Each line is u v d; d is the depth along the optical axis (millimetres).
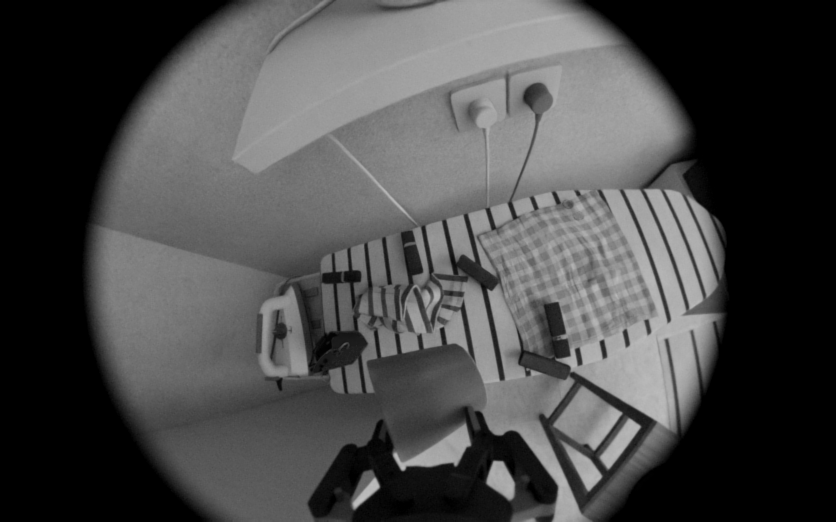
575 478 504
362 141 369
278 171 395
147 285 464
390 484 104
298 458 322
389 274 537
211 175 356
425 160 439
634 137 388
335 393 842
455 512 88
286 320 551
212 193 401
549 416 946
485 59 93
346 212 580
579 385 911
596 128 371
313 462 309
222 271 702
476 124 318
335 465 128
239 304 740
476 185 545
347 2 140
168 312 506
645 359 910
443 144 402
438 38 88
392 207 593
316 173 423
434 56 91
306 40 140
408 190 531
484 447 131
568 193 435
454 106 313
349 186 482
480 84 279
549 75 261
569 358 376
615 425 813
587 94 296
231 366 649
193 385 517
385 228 702
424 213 648
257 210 494
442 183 522
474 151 428
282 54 149
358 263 573
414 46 92
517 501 91
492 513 83
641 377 898
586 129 375
